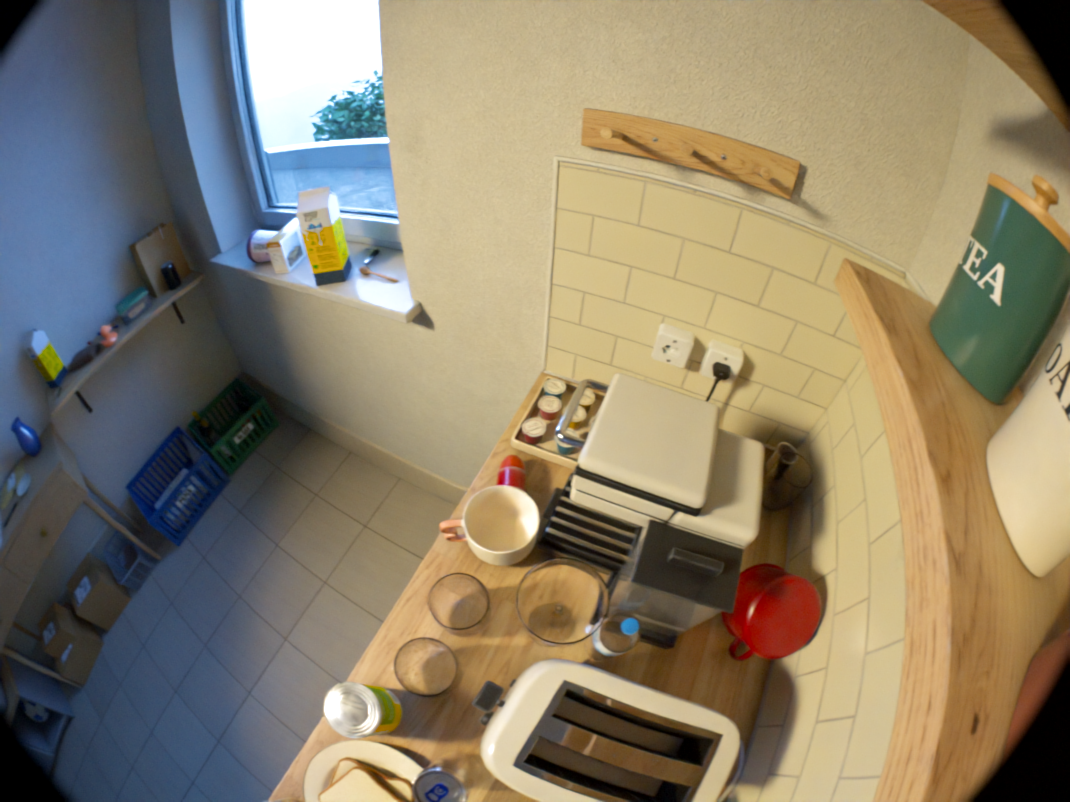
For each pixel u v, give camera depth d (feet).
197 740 2.384
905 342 0.573
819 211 1.407
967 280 0.457
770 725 1.097
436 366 3.496
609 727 1.051
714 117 1.383
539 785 0.765
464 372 3.377
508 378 3.182
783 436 2.300
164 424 4.875
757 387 2.178
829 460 1.780
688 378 2.385
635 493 1.273
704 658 1.506
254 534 4.761
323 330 3.987
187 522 4.662
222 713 2.811
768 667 1.410
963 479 0.332
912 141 0.906
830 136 1.152
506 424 3.611
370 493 5.418
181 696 2.767
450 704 1.392
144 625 3.309
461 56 1.625
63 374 2.719
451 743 1.252
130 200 3.227
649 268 2.035
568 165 1.839
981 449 0.365
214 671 3.203
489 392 3.408
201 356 5.361
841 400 1.829
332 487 5.446
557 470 2.324
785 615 1.241
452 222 2.415
